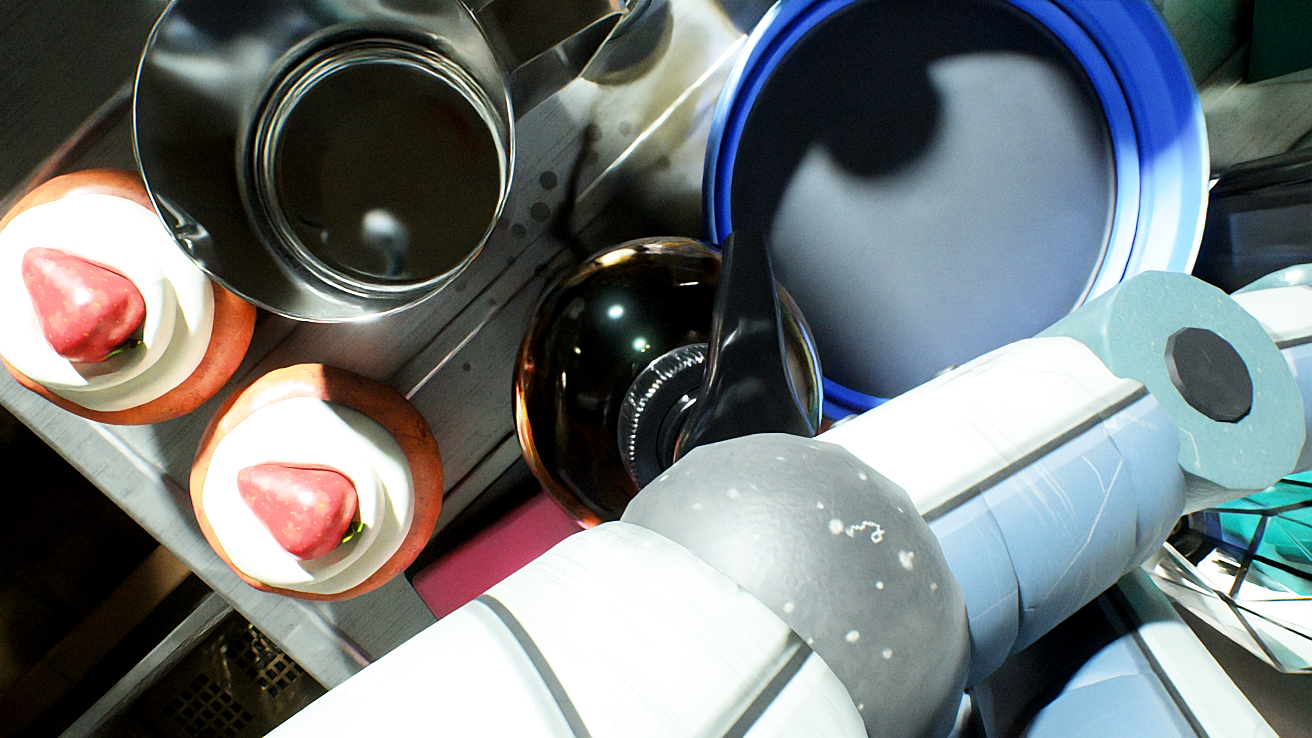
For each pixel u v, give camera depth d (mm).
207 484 253
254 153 296
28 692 1058
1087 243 340
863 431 55
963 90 325
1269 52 332
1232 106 347
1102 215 339
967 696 93
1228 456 59
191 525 316
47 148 294
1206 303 64
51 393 257
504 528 311
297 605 325
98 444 309
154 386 252
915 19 320
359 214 308
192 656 1118
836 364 334
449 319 321
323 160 304
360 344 319
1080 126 333
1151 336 61
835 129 321
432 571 310
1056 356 60
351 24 277
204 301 251
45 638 1145
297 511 244
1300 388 65
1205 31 342
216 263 225
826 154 321
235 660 1125
